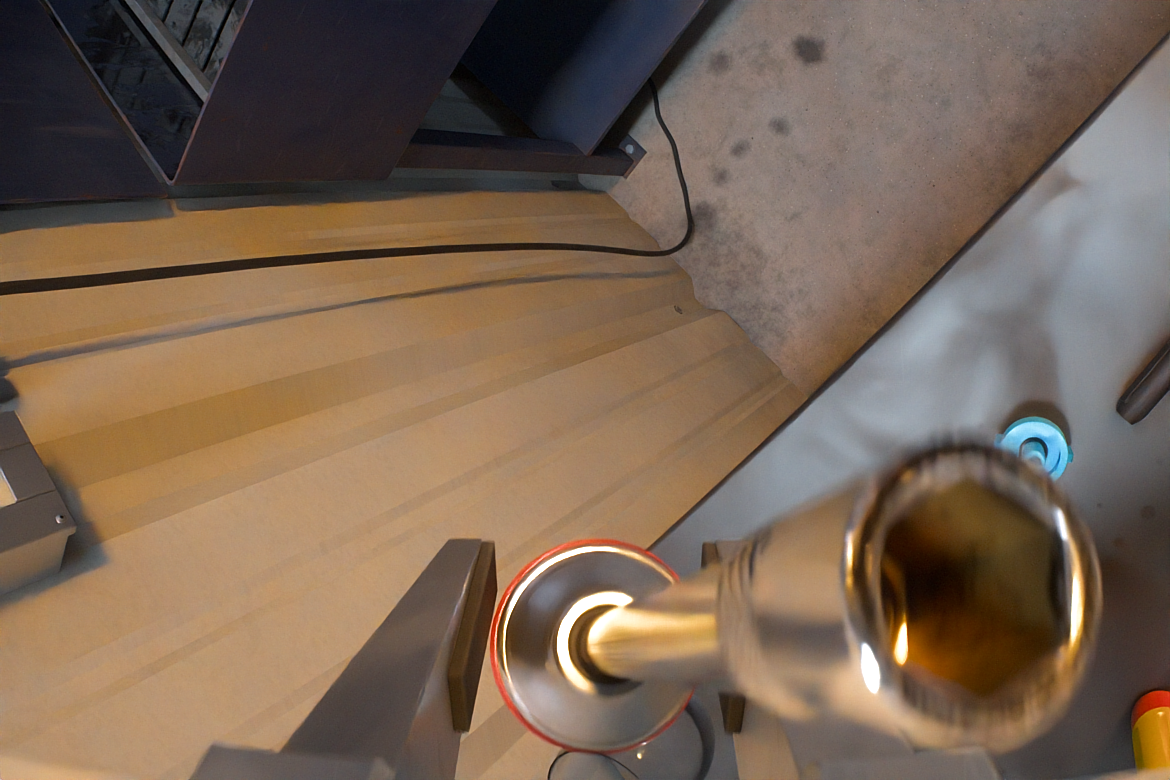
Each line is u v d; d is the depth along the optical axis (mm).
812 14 1147
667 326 1169
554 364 907
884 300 1199
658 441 903
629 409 921
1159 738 302
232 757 60
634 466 837
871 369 383
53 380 473
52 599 383
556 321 971
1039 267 333
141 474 498
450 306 833
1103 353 326
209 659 422
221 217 698
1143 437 323
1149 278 309
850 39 1129
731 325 1308
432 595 101
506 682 109
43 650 362
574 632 105
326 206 819
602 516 752
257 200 750
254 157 678
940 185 1117
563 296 1007
